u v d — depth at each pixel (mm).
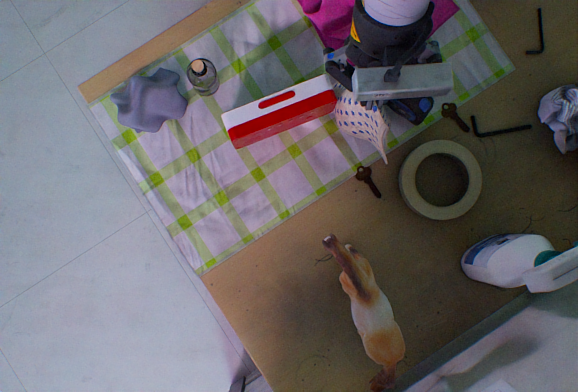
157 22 1725
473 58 911
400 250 892
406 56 536
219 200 894
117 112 901
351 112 804
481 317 887
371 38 594
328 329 884
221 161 897
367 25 584
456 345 924
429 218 886
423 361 948
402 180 874
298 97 818
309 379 879
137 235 1686
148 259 1682
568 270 636
